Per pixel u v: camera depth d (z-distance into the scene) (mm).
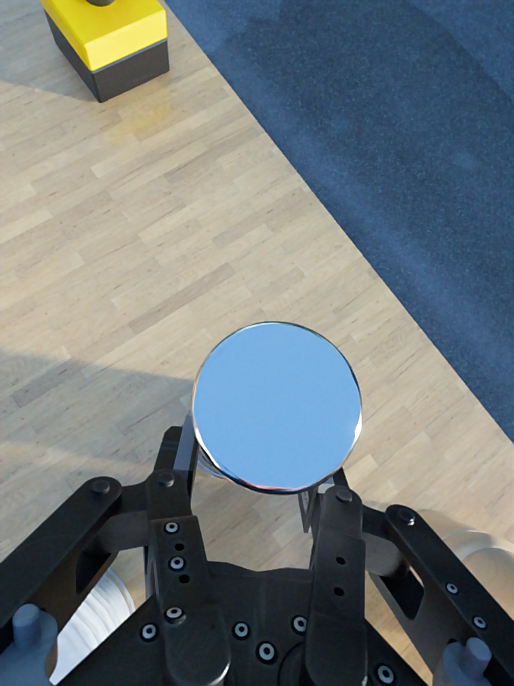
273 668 92
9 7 375
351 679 84
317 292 348
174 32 391
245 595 106
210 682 80
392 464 323
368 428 327
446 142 1413
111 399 310
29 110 355
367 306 351
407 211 1334
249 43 1410
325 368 125
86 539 117
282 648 96
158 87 375
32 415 301
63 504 123
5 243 327
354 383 125
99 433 303
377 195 1335
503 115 1466
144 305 329
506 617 110
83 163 350
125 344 320
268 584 110
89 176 348
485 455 333
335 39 1457
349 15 1488
